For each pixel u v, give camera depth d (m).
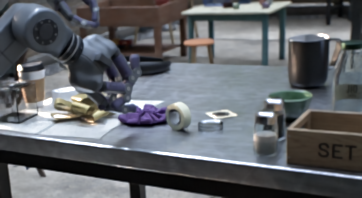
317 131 1.094
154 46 6.686
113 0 6.967
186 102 1.571
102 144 1.328
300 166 1.122
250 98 1.553
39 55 6.819
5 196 1.593
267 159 1.167
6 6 6.240
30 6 1.206
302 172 1.106
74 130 1.434
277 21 8.136
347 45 1.237
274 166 1.133
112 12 6.346
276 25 7.872
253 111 1.451
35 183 3.685
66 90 1.622
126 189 3.486
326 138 1.088
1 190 1.578
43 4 6.716
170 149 1.263
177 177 1.292
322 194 1.099
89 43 1.259
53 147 1.393
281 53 6.092
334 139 1.082
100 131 1.410
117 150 1.302
